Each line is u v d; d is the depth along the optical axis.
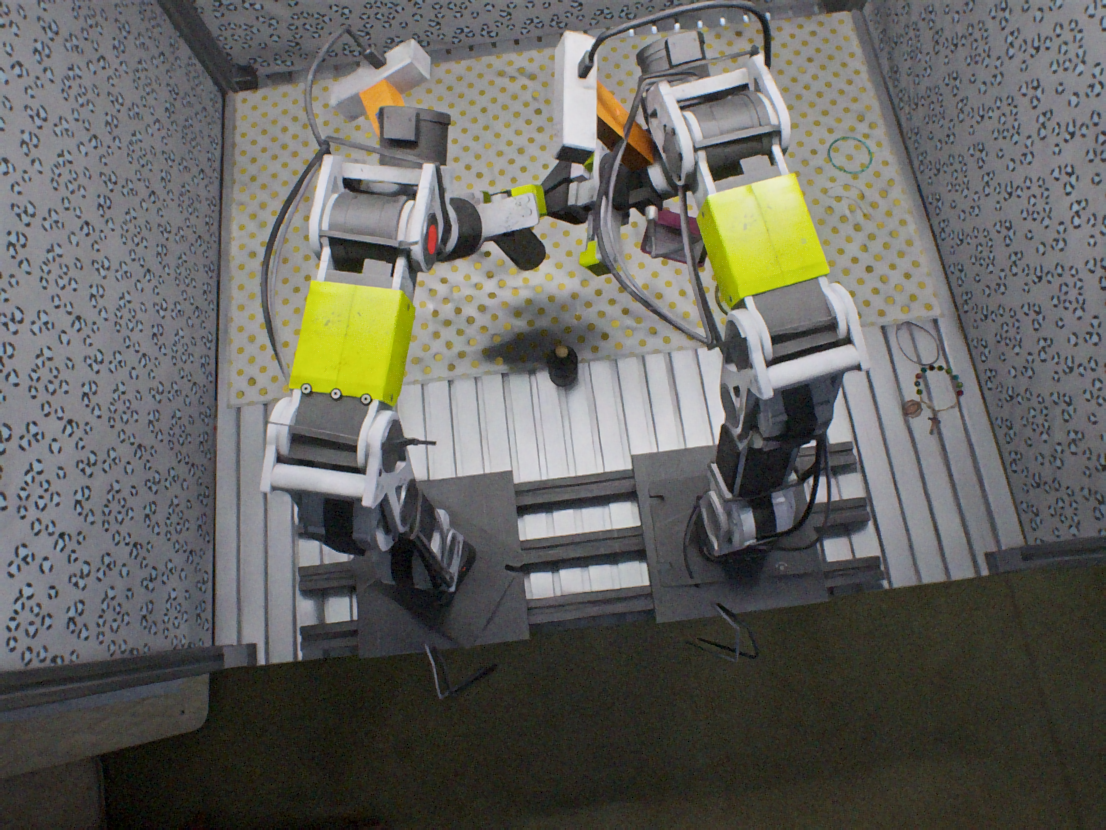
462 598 0.808
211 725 1.675
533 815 1.587
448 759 1.629
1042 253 0.750
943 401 0.889
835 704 1.619
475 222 0.595
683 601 0.803
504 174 1.013
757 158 0.484
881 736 1.595
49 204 0.657
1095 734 1.571
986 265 0.851
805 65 1.040
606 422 0.904
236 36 1.009
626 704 1.643
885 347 0.925
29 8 0.656
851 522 0.825
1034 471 0.809
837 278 0.942
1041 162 0.732
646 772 1.600
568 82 0.483
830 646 1.655
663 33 1.069
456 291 0.965
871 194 0.975
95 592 0.656
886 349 0.925
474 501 0.848
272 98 1.072
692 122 0.475
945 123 0.895
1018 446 0.833
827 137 1.004
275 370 0.946
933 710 1.604
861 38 1.050
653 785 1.592
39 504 0.599
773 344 0.463
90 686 0.592
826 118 1.013
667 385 0.914
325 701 1.678
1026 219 0.768
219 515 0.896
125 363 0.750
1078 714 1.584
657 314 0.544
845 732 1.602
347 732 1.656
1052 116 0.707
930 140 0.934
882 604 1.675
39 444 0.608
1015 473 0.845
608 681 1.659
